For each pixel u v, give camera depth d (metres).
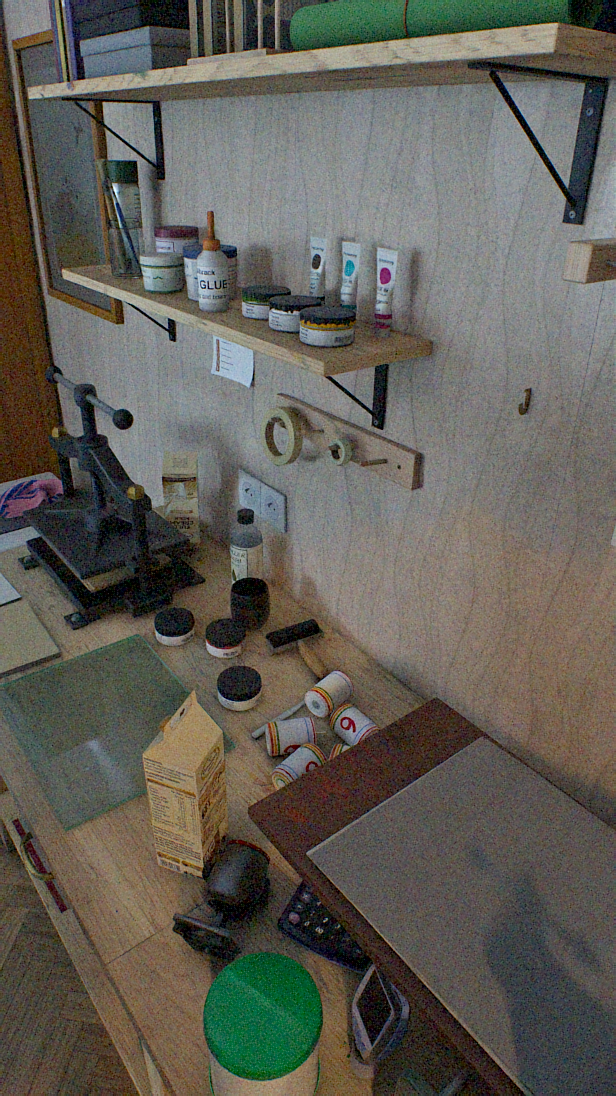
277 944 0.867
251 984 0.695
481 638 1.106
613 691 0.936
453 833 0.746
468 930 0.653
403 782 0.818
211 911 0.903
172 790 0.869
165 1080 0.749
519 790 0.796
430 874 0.703
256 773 1.103
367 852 0.726
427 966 0.623
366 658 1.352
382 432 1.149
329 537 1.354
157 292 1.263
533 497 0.949
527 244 0.845
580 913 0.668
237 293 1.281
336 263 1.117
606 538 0.878
